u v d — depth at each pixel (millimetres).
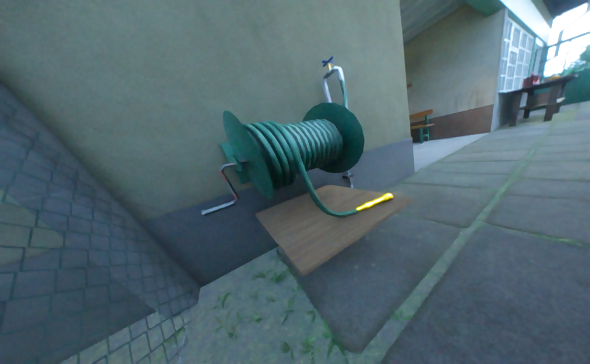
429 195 931
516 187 802
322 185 857
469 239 550
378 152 1066
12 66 348
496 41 2096
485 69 2277
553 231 503
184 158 533
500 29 2031
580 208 571
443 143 2540
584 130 1481
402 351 314
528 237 503
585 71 3435
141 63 447
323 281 519
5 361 403
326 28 727
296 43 666
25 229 392
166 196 525
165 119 492
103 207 403
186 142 529
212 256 623
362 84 901
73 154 411
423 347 313
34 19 353
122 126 448
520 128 2285
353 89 872
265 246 737
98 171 438
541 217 571
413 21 2273
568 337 284
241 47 566
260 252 729
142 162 481
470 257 480
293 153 375
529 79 2471
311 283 522
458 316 348
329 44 748
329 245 356
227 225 633
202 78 523
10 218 378
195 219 571
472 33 2215
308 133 424
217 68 540
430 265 487
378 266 526
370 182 1075
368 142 1010
